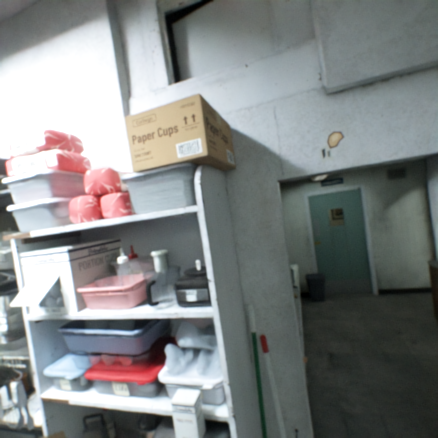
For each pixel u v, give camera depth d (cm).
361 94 96.4
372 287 467.9
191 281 88.2
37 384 109.8
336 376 267.9
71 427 121.3
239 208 113.4
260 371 115.8
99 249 117.3
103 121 131.3
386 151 95.3
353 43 91.7
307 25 105.6
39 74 141.5
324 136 101.2
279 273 110.2
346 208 472.4
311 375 275.0
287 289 109.7
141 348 98.1
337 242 481.0
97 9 127.7
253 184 110.8
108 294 96.9
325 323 384.3
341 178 466.2
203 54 132.5
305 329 375.1
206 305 87.0
